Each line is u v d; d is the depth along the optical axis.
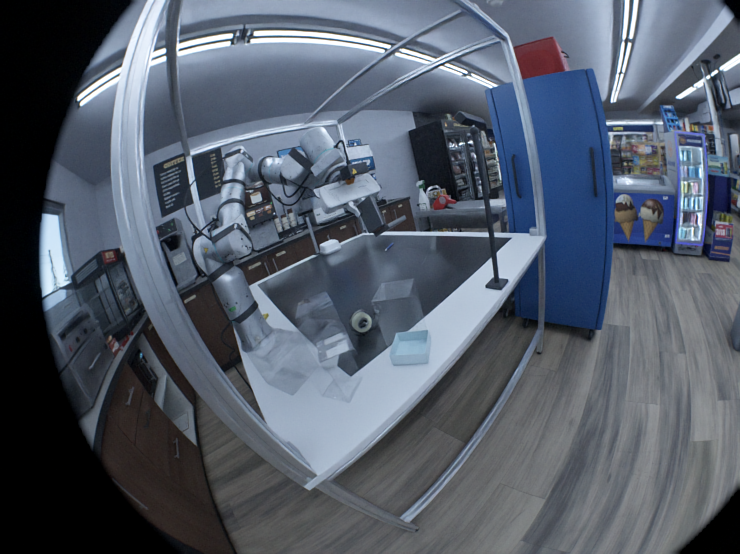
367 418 0.389
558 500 0.508
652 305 1.334
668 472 0.313
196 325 1.409
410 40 0.790
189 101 1.002
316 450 0.316
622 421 0.716
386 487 0.745
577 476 0.578
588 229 1.104
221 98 1.294
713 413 0.357
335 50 1.426
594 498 0.437
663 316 1.180
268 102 1.875
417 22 1.287
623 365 1.019
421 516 0.588
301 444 0.326
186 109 1.068
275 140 2.424
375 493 0.713
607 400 0.871
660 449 0.450
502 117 1.163
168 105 0.826
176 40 0.169
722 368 0.509
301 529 0.461
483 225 1.648
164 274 0.143
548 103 0.973
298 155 0.636
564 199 1.136
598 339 1.293
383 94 1.362
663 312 1.212
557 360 1.270
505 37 0.766
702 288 1.158
